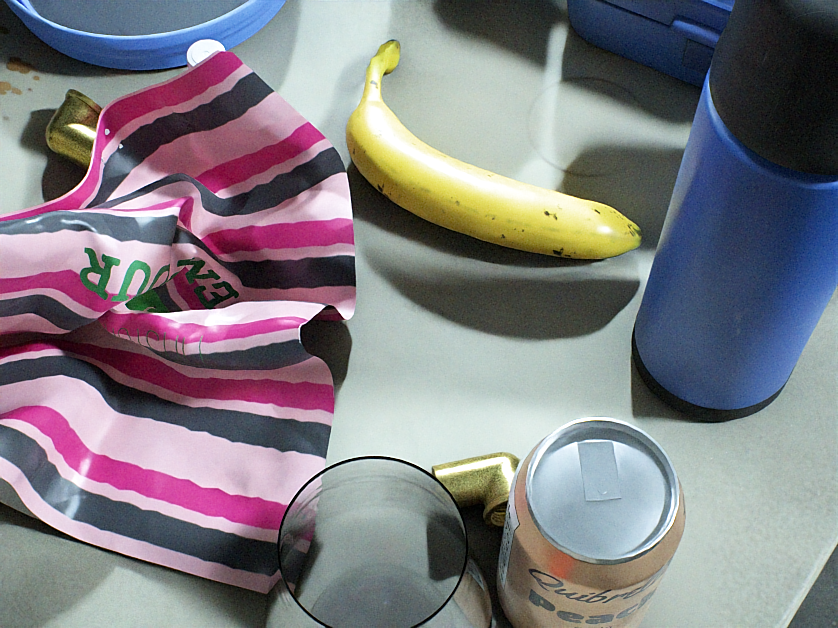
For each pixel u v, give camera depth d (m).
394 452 0.628
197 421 0.626
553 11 0.758
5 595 0.595
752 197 0.483
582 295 0.668
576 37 0.749
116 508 0.610
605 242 0.659
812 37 0.414
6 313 0.601
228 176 0.693
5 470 0.577
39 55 0.744
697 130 0.498
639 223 0.689
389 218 0.691
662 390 0.629
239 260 0.668
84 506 0.612
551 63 0.740
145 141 0.691
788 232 0.492
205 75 0.635
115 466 0.620
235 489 0.613
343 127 0.719
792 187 0.469
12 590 0.596
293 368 0.594
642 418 0.636
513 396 0.642
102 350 0.650
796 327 0.560
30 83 0.734
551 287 0.671
